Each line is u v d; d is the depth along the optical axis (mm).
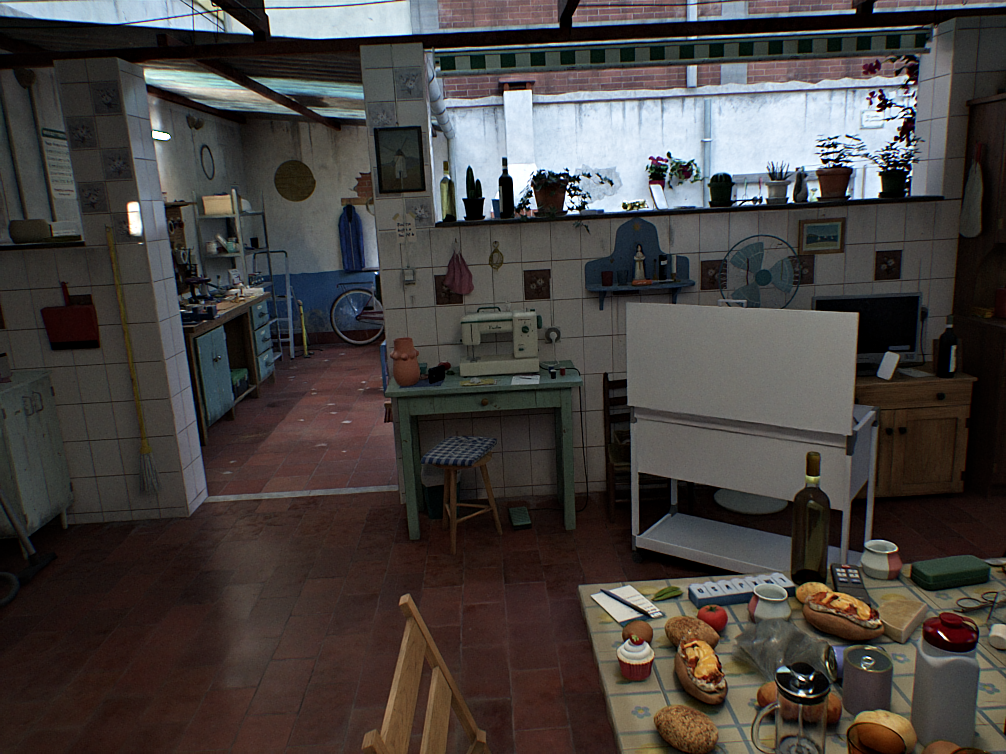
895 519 3716
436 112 6058
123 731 2480
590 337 4048
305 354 8508
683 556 3267
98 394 4022
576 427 4160
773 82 8757
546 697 2538
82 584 3489
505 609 3093
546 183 3813
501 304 3991
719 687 1295
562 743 2323
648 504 4045
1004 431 3790
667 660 1447
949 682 1151
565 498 3748
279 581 3421
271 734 2429
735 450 3047
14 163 4341
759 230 3952
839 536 3570
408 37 3794
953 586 1643
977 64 3804
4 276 3866
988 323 3779
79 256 3858
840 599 1483
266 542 3828
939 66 3905
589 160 8836
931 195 4040
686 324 3005
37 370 3981
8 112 4352
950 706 1159
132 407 4045
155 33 4073
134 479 4135
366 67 3704
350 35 8549
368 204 8799
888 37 3881
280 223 8871
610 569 3372
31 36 4233
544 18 8517
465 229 3896
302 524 4021
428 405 3618
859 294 4049
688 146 8840
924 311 4011
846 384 2692
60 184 4847
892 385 3727
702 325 2966
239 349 6674
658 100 8712
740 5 8553
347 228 8803
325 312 9125
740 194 8987
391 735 1186
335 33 8539
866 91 8773
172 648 2938
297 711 2534
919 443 3823
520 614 3049
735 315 2879
